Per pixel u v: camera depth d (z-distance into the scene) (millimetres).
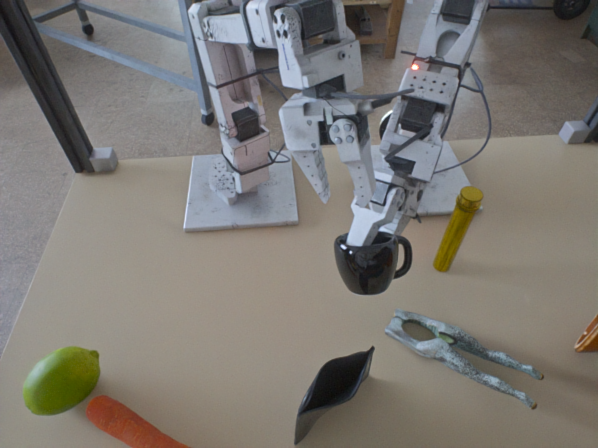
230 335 461
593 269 516
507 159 658
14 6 464
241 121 482
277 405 411
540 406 408
